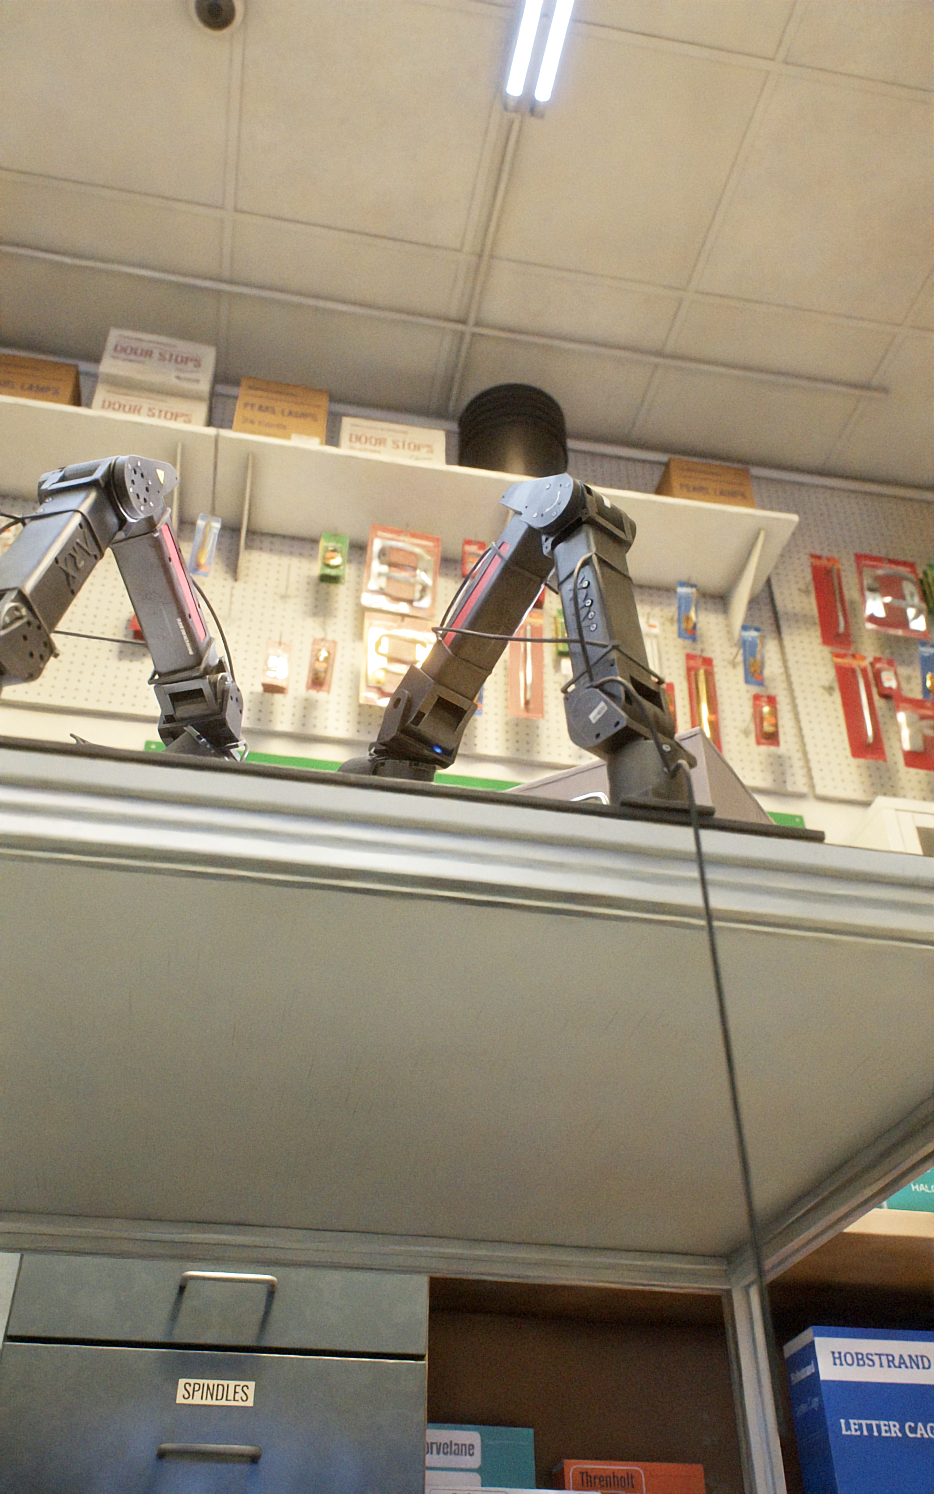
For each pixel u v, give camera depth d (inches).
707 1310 85.10
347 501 124.47
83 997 42.06
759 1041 44.40
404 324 136.46
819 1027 43.46
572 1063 46.06
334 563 119.92
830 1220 54.92
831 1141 51.69
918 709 122.60
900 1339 76.57
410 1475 60.45
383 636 113.52
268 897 37.01
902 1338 76.62
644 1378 85.71
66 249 130.22
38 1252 59.24
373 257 130.39
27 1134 51.62
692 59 115.04
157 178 124.20
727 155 121.93
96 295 134.29
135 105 118.72
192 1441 59.68
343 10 112.09
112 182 124.58
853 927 35.15
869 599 131.91
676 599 133.19
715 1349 87.70
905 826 108.29
